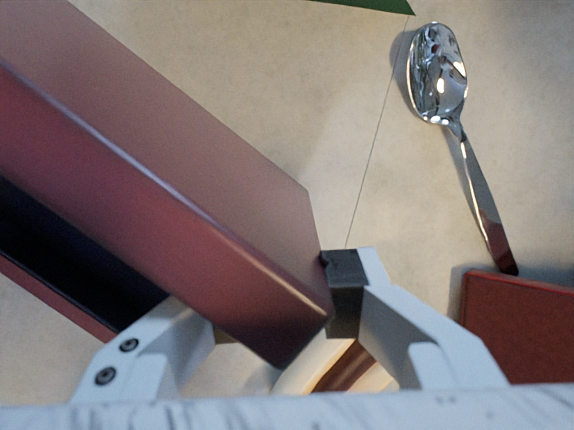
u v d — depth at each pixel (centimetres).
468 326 26.0
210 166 9.6
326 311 6.7
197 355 8.0
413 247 26.9
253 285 6.6
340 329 8.5
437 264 27.2
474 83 25.2
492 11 24.4
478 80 25.1
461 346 6.1
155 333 6.6
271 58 24.7
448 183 26.2
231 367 28.2
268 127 25.4
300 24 24.4
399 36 24.6
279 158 25.8
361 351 23.7
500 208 26.6
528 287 23.2
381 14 24.4
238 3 24.1
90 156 6.2
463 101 24.8
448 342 6.2
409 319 6.7
